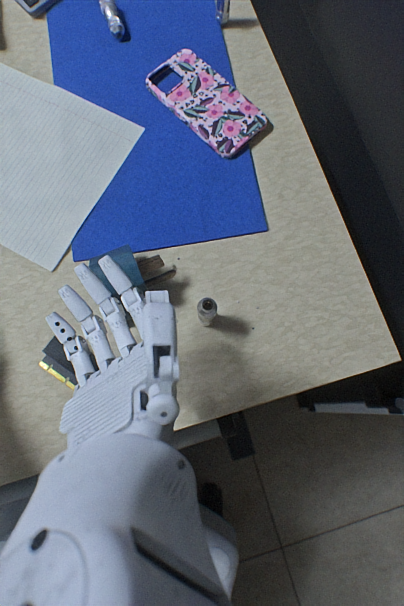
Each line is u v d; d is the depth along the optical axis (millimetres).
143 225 468
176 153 490
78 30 533
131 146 491
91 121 500
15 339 441
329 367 433
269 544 1088
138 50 525
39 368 434
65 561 125
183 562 157
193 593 155
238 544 1088
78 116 502
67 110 503
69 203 474
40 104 509
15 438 417
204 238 464
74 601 112
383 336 440
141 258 463
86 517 141
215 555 741
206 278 457
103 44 528
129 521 144
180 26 534
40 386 429
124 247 421
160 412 216
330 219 473
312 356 435
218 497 978
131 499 155
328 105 513
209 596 176
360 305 448
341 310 447
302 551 1083
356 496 1115
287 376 431
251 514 1106
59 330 311
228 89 498
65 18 538
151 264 416
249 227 467
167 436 221
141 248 461
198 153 489
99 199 476
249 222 468
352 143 485
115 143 492
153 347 218
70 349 315
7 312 448
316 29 481
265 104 509
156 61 521
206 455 1142
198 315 417
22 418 422
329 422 1161
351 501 1112
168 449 193
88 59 522
